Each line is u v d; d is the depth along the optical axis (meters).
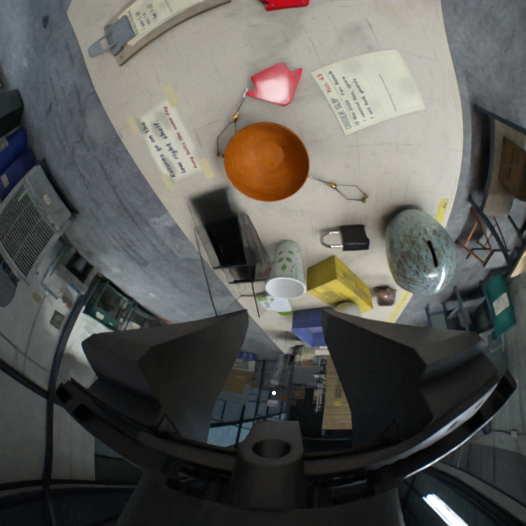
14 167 0.619
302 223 0.370
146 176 0.330
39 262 1.233
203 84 0.193
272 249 0.444
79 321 2.768
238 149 0.250
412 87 0.130
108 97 0.188
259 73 0.170
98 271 3.092
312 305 0.626
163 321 4.657
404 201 0.280
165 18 0.073
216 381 0.068
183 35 0.119
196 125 0.246
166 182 0.337
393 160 0.233
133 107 0.215
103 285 3.333
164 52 0.141
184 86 0.195
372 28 0.072
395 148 0.217
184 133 0.258
